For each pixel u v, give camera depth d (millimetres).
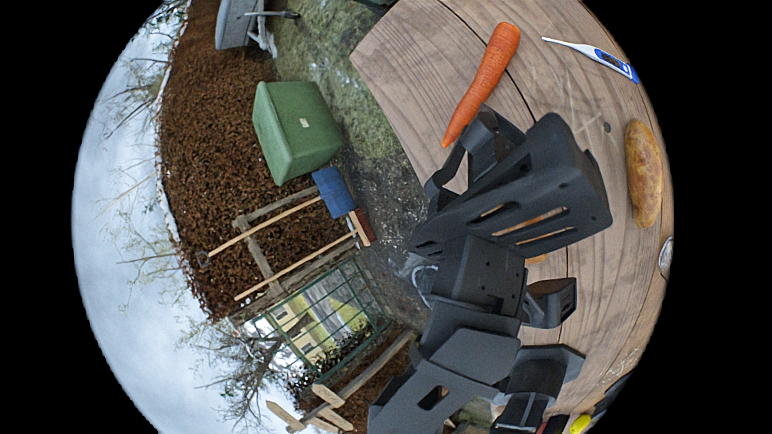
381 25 170
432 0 107
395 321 2162
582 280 122
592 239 105
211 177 1367
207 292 1134
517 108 129
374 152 1305
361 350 1834
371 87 241
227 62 1453
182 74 1021
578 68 50
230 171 1464
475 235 82
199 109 1289
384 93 233
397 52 184
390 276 1837
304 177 2300
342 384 1655
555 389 103
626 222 59
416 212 1270
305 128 1244
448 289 81
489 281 77
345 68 1106
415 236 118
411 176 1174
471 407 1928
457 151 136
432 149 226
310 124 1277
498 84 130
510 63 107
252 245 1263
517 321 60
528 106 120
